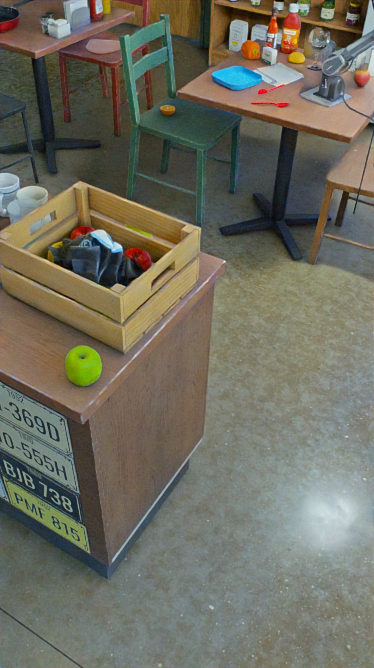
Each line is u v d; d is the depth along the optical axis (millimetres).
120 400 1384
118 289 1238
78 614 1741
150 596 1783
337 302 2753
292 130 2770
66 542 1817
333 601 1786
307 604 1778
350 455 2158
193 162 3640
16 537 1903
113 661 1654
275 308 2712
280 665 1658
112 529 1655
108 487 1518
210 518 1968
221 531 1936
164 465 1831
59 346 1356
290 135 2787
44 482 1619
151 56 2966
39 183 3422
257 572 1843
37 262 1313
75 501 1583
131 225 1518
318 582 1826
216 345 2535
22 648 1672
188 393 1771
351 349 2539
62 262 1405
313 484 2069
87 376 1242
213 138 2892
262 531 1940
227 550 1891
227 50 4656
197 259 1458
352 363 2481
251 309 2703
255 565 1859
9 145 3658
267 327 2622
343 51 2380
